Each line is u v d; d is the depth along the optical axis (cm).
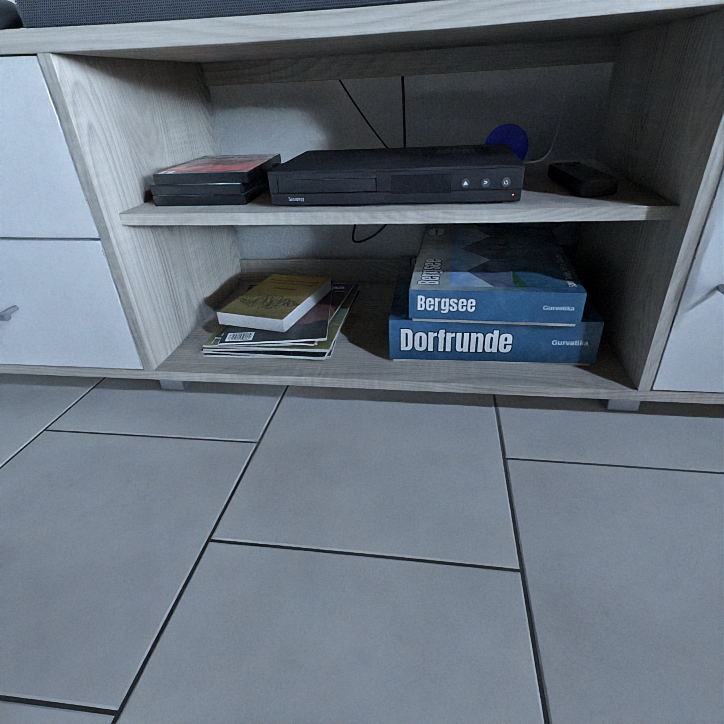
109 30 51.8
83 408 78.9
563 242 99.8
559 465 62.4
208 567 51.5
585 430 68.2
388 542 53.2
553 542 52.2
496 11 46.1
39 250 66.8
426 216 59.6
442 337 70.4
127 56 63.4
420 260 77.0
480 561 50.6
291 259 103.8
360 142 95.8
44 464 67.4
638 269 65.3
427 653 42.8
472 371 70.3
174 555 53.1
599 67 84.3
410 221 60.2
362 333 82.7
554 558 50.5
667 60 60.0
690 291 56.7
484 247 81.2
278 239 108.6
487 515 55.8
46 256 67.2
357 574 49.9
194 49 56.4
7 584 51.2
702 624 44.2
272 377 72.0
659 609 45.5
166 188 67.5
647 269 62.6
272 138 97.9
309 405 76.6
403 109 87.4
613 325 73.5
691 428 67.6
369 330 83.6
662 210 55.4
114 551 54.0
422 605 46.7
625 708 38.7
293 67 84.9
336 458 65.4
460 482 60.5
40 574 52.0
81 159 59.4
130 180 67.9
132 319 70.4
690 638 43.2
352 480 61.7
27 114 57.7
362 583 49.0
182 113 80.8
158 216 64.8
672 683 40.1
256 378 72.6
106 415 76.9
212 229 92.5
